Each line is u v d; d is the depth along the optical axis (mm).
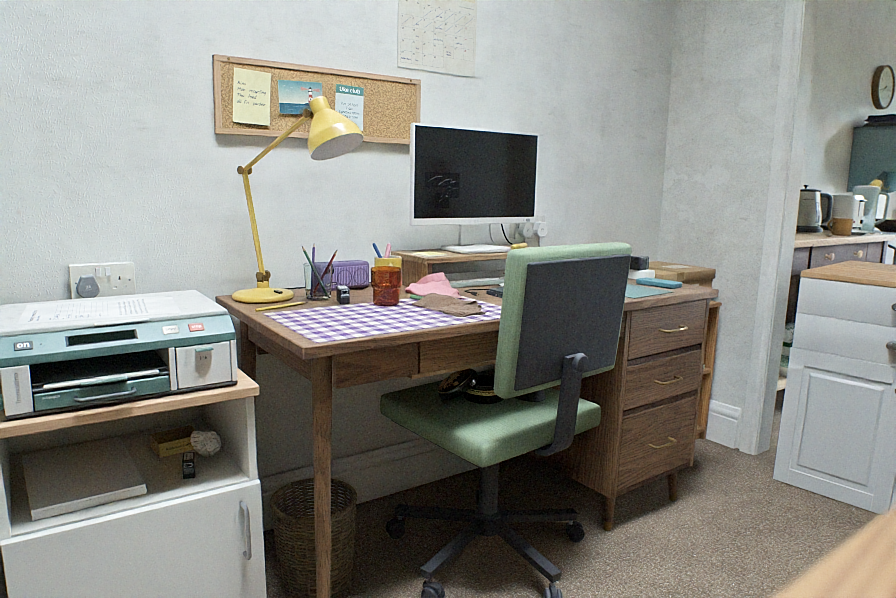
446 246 1987
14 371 1075
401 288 1861
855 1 3558
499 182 1999
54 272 1474
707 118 2553
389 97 1902
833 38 3463
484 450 1429
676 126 2676
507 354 1358
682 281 2379
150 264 1598
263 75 1671
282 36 1699
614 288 1522
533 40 2206
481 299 1714
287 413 1888
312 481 1700
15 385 1079
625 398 1821
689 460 2083
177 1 1533
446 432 1520
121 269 1528
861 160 3753
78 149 1462
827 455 2134
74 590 1168
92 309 1295
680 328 1870
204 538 1306
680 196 2692
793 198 2345
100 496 1234
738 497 2148
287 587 1566
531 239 2351
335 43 1789
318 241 1858
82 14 1420
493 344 1489
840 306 2062
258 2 1647
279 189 1765
